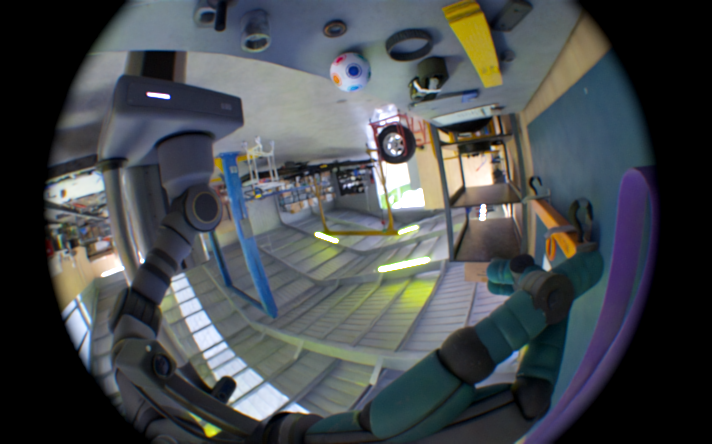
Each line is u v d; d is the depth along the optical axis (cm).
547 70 31.8
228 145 327.8
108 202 24.3
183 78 46.1
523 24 17.7
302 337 341.9
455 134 217.1
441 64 32.4
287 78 171.6
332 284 703.6
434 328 272.4
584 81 18.1
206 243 947.2
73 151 82.9
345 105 286.4
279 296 694.4
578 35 13.7
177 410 7.2
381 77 40.8
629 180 8.7
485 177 493.4
